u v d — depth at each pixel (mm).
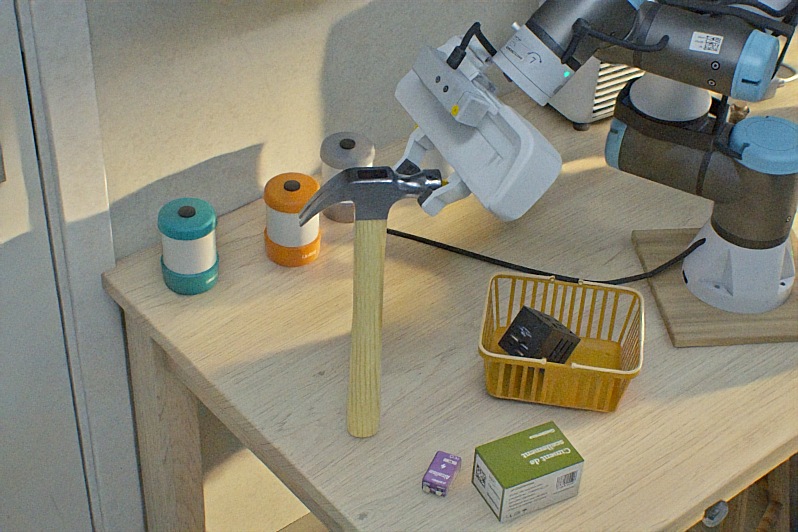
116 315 1703
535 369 1453
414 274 1668
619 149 1586
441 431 1470
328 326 1591
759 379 1549
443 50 1292
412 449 1448
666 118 1533
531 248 1714
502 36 1921
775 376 1553
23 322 1629
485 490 1388
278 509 2182
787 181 1517
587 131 1919
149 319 1589
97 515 1899
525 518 1382
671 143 1554
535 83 1211
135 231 1669
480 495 1403
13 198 1523
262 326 1587
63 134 1504
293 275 1658
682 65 1251
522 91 1992
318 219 1658
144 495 1908
